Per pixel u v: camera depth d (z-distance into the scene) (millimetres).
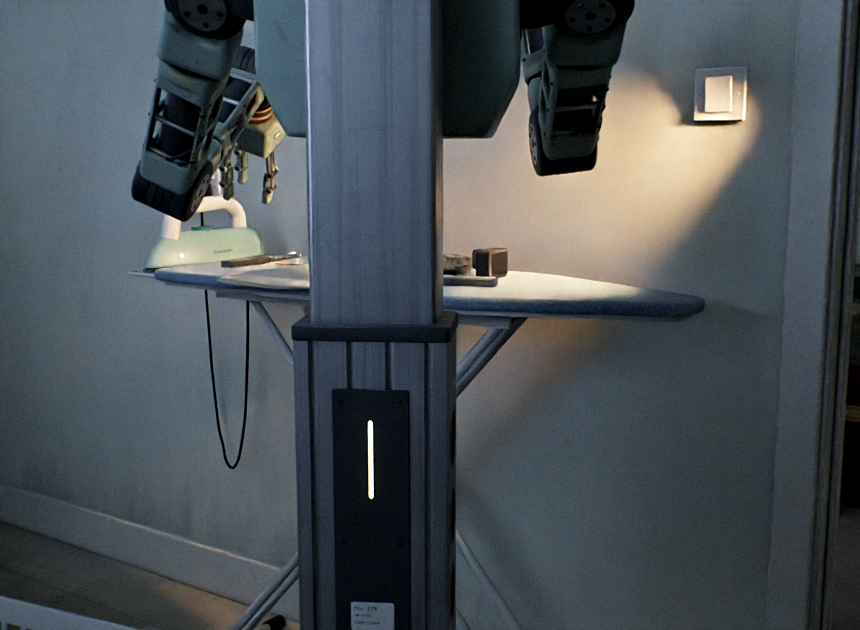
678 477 1851
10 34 2794
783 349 1697
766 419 1745
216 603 2546
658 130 1786
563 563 2013
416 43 1016
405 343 1050
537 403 1999
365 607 1098
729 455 1791
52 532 2967
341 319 1068
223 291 1989
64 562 2802
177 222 2075
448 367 1053
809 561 1720
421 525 1080
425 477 1076
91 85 2630
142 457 2711
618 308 1527
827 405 1684
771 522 1748
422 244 1048
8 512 3084
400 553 1085
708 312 1778
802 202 1648
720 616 1840
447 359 1049
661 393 1848
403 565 1086
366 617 1099
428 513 1082
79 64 2646
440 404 1057
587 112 1404
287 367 2368
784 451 1718
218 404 2517
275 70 1137
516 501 2057
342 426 1068
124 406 2726
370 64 1024
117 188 2625
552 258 1938
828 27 1591
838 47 1587
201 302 2503
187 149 1402
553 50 1249
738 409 1771
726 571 1822
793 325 1682
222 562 2563
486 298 1574
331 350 1059
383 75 1024
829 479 1740
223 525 2565
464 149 2017
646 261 1831
